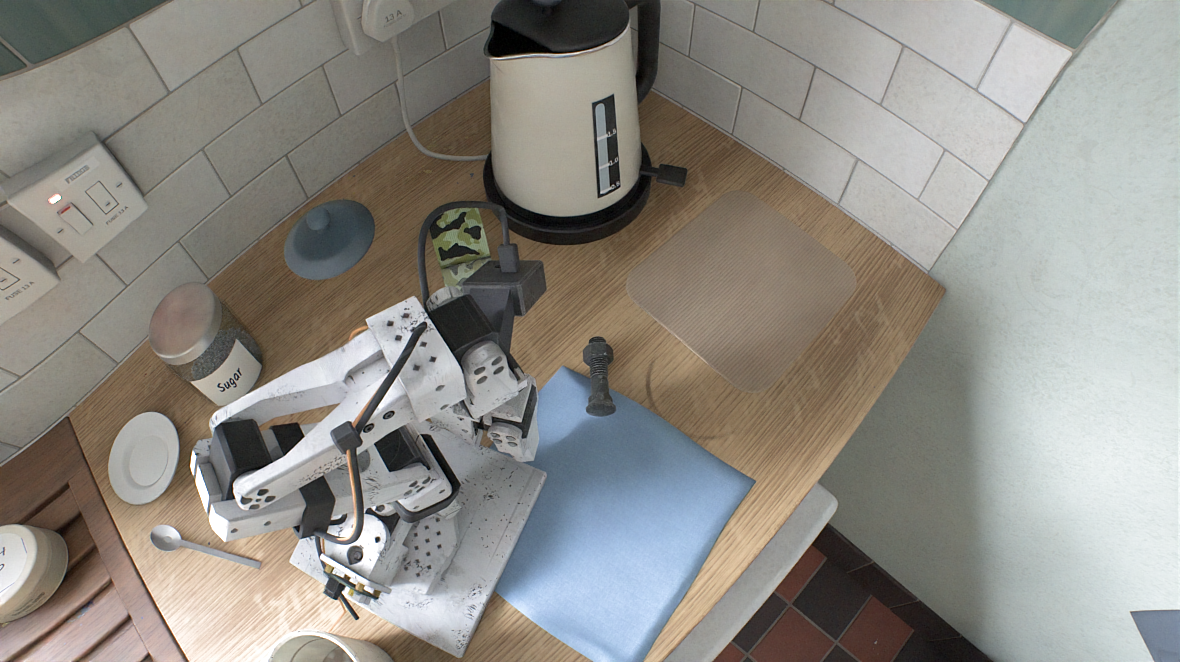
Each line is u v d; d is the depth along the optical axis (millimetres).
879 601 1253
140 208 454
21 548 429
